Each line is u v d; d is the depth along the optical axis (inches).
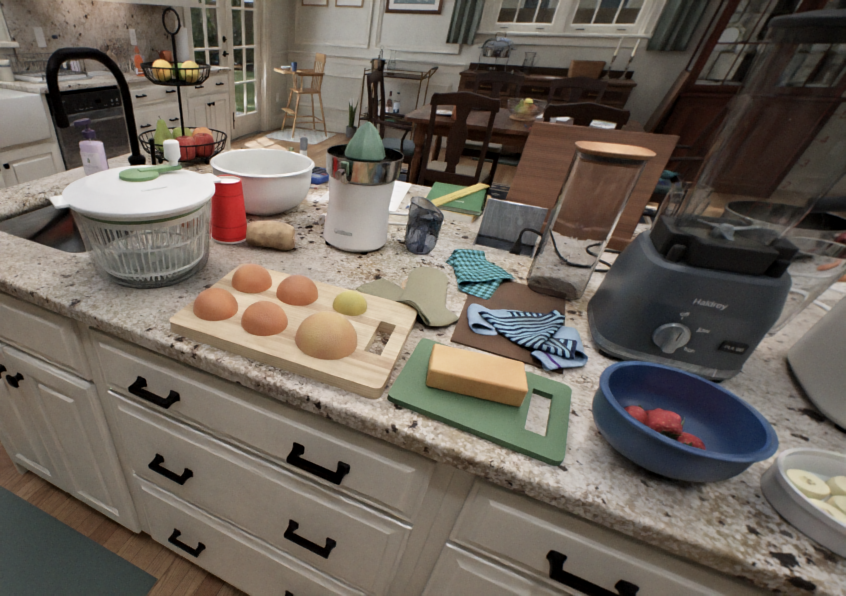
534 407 23.43
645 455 18.85
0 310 36.29
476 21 196.75
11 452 55.40
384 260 37.14
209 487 35.41
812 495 18.95
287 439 27.25
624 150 27.63
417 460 23.34
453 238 41.50
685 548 17.90
